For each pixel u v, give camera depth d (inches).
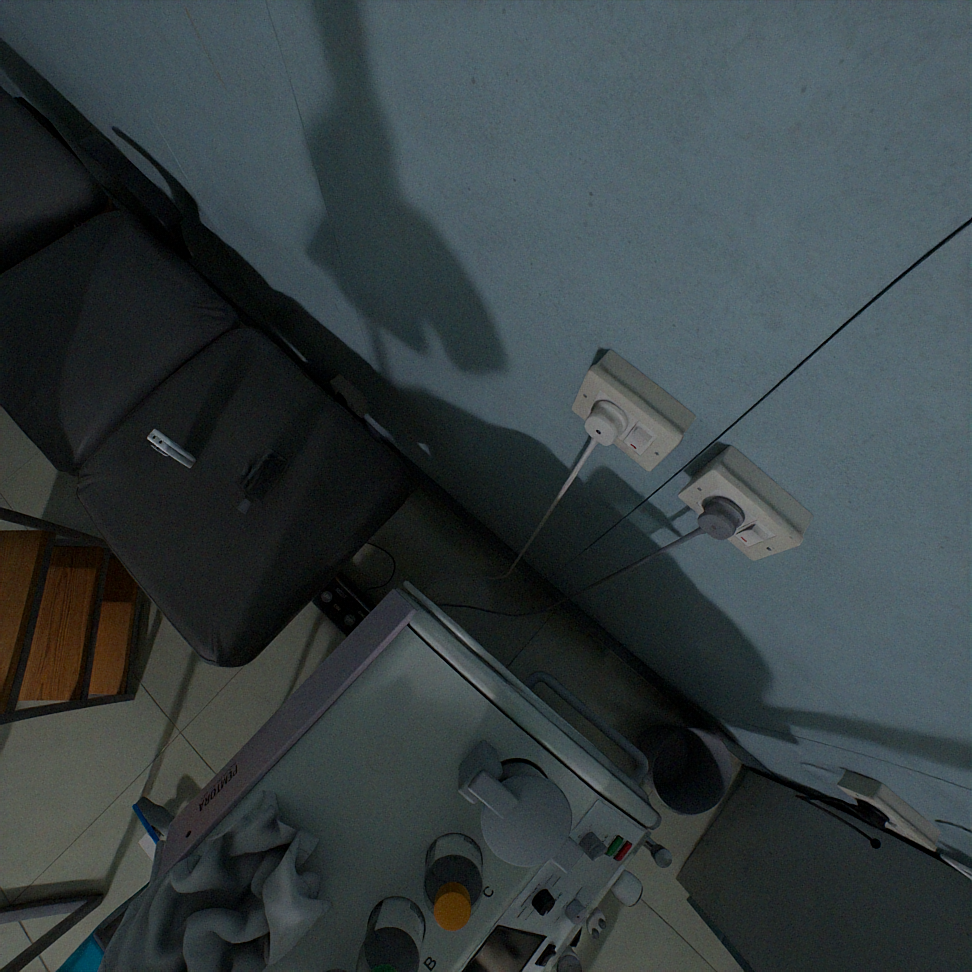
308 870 18.94
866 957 31.47
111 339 38.77
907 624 17.07
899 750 24.84
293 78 18.81
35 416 37.15
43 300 39.89
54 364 37.76
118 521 34.73
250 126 24.54
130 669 54.47
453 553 62.23
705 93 9.49
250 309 62.03
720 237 11.89
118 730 53.52
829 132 8.53
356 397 52.10
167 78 27.15
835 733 29.49
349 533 36.30
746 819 48.45
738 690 37.30
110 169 39.87
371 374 44.65
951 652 16.42
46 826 50.05
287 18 16.36
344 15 14.48
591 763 20.77
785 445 15.62
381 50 14.59
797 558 19.51
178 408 37.40
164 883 17.47
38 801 50.78
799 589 20.99
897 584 16.00
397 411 47.75
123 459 35.88
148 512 34.79
